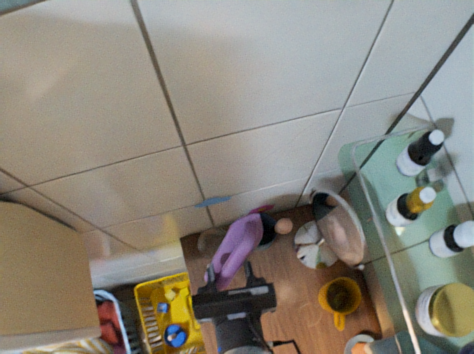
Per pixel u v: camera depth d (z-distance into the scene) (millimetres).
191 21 257
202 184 587
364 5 282
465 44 349
